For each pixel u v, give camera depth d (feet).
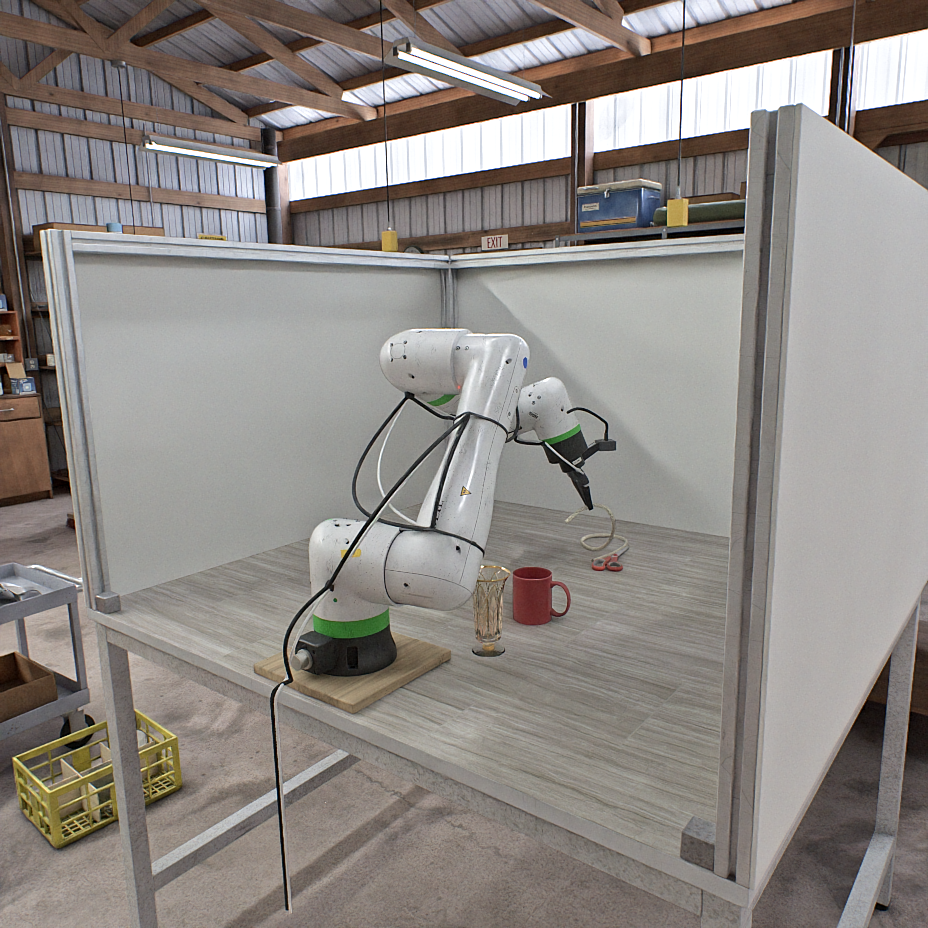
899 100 16.809
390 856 7.369
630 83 19.661
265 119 28.198
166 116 25.211
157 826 7.871
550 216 22.508
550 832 3.363
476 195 24.002
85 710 10.232
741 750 2.755
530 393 5.994
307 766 8.863
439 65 14.232
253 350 6.579
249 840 7.633
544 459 8.112
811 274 2.533
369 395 7.726
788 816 3.080
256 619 5.365
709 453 7.018
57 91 22.574
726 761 2.765
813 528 2.911
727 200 18.162
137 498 5.888
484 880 7.034
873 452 3.684
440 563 4.044
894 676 6.209
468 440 4.367
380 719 4.013
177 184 26.265
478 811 3.609
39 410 21.830
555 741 3.775
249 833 7.737
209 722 9.866
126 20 23.358
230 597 5.794
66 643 12.357
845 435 3.174
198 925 6.581
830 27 16.720
